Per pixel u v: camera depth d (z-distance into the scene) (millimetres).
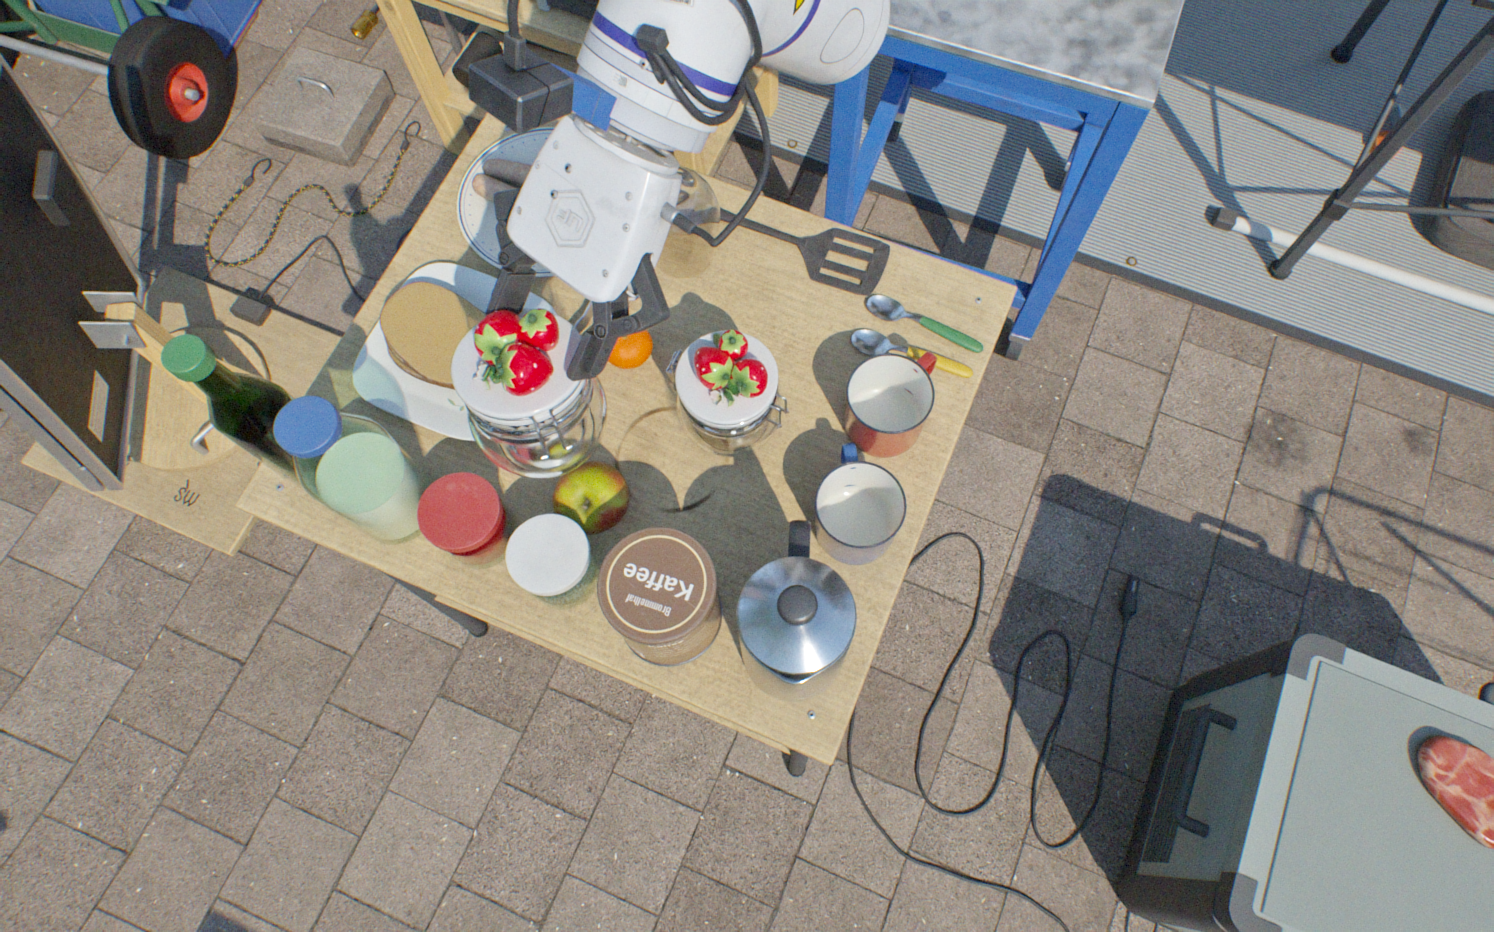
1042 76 1269
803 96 2131
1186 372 1912
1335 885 1198
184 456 1784
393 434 1059
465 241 1142
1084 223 1492
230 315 1910
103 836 1621
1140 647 1731
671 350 1095
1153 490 1830
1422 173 2068
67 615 1744
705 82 632
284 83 2042
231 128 2101
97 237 1624
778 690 890
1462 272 1986
